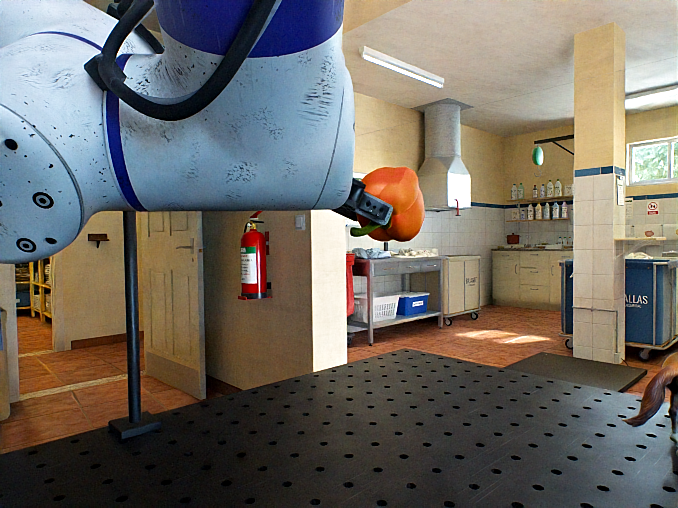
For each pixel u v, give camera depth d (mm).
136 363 692
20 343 4908
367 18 2380
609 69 3650
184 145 261
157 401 3048
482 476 545
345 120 268
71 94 254
